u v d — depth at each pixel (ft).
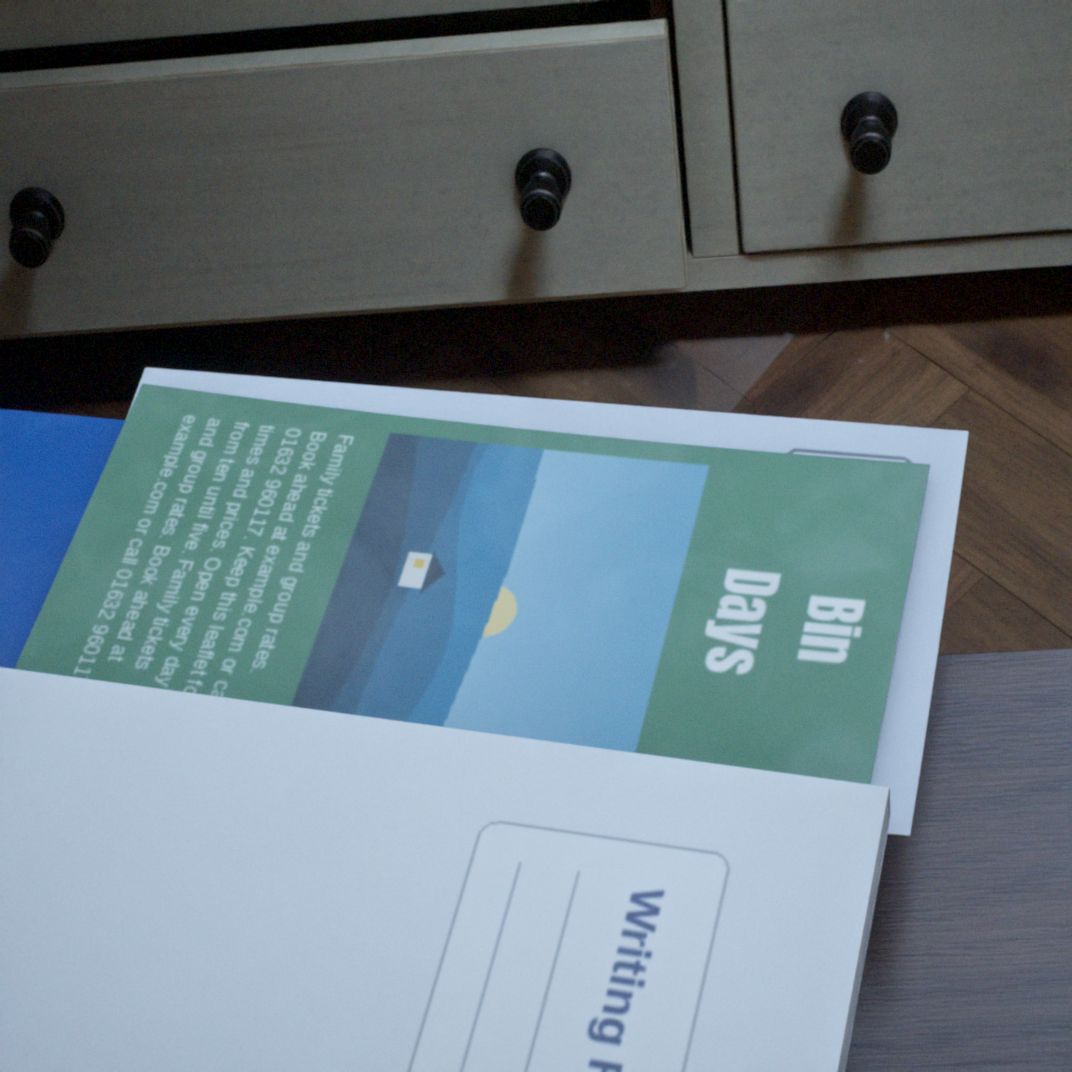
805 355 6.663
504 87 6.141
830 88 6.209
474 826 1.892
